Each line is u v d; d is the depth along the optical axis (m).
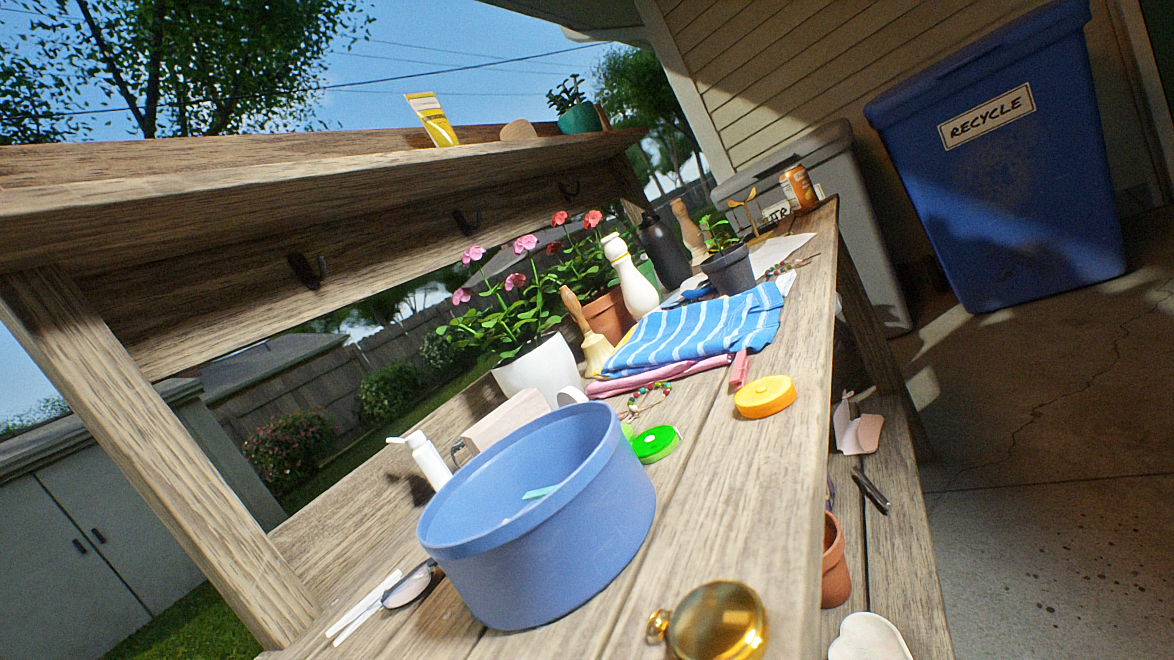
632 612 0.256
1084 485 1.053
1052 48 1.445
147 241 0.444
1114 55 1.846
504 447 0.428
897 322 2.029
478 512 0.402
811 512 0.258
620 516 0.294
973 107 1.588
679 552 0.280
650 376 0.567
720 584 0.226
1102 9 1.812
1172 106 1.796
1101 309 1.559
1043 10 1.412
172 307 0.489
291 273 0.594
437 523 0.357
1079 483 1.063
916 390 1.670
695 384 0.510
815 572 0.233
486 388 0.780
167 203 0.403
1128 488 0.999
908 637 0.725
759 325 0.551
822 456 0.310
